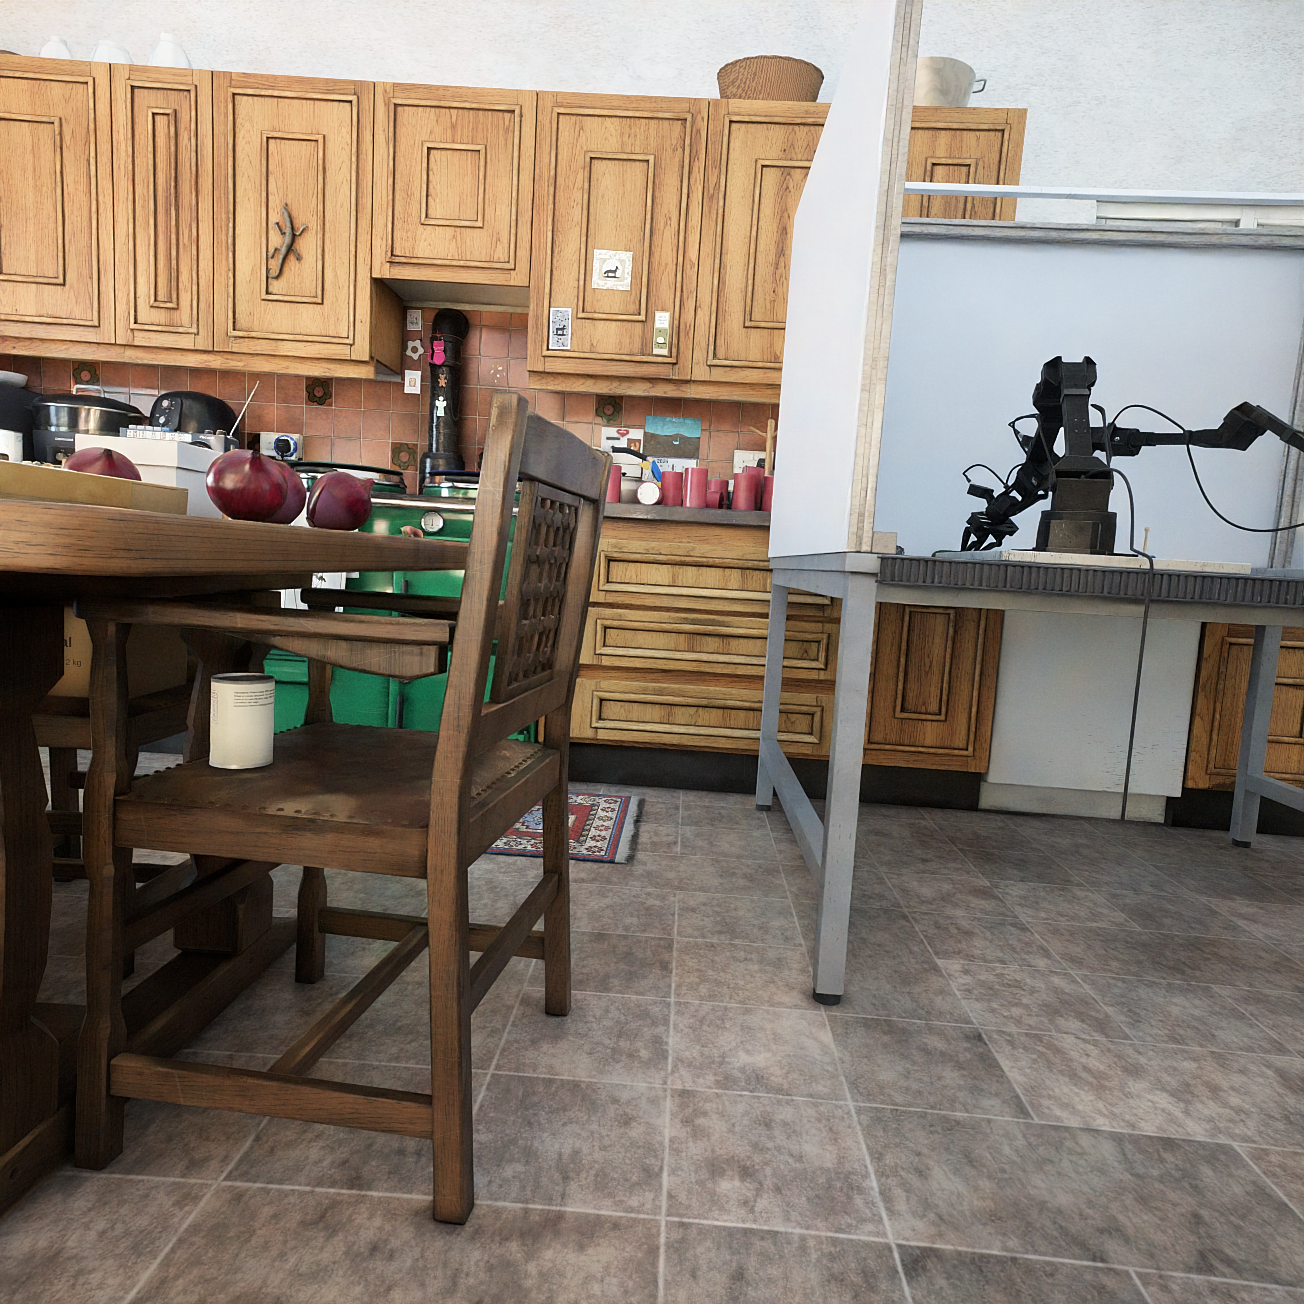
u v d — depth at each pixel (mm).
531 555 1095
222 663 1418
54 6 3404
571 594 1404
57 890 1866
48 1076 1023
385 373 3455
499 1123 1188
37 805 973
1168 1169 1195
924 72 2988
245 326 3134
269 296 3113
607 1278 950
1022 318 2667
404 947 1410
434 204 3069
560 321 3082
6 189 3127
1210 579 1437
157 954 1607
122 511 598
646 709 2912
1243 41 3240
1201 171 3283
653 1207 1055
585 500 1388
